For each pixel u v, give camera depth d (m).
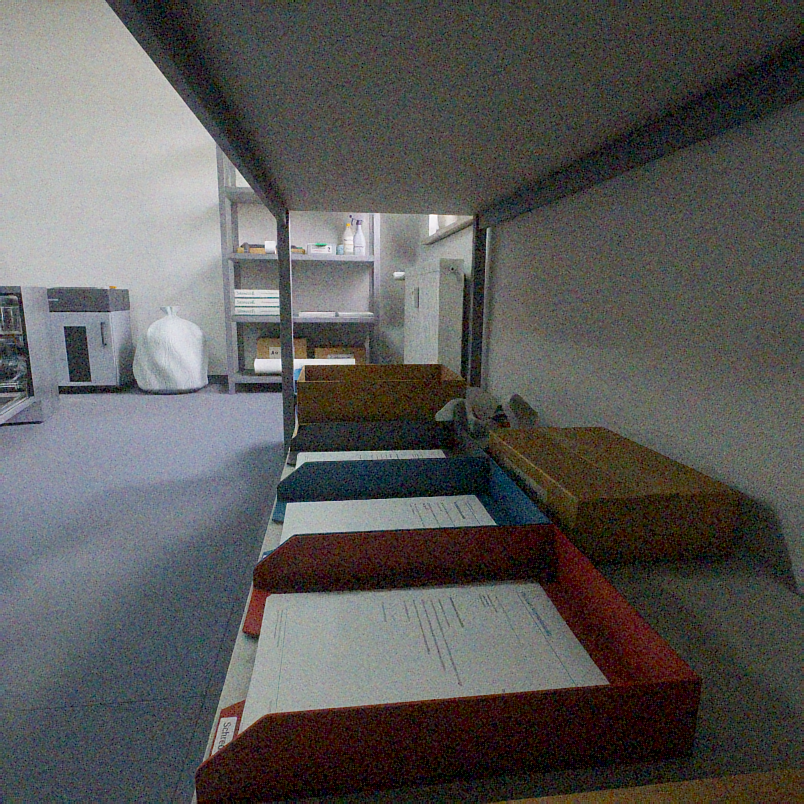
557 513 0.685
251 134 0.907
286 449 1.867
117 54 3.107
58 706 0.792
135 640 0.942
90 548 1.275
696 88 0.684
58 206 3.222
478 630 0.514
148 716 0.775
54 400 2.631
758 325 0.691
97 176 3.217
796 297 0.633
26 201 3.196
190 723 0.763
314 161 1.091
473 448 0.969
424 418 1.309
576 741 0.370
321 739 0.344
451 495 0.861
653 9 0.496
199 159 3.269
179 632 0.966
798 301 0.631
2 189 3.168
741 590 0.605
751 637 0.522
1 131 3.109
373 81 0.673
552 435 0.906
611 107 0.757
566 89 0.693
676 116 0.763
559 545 0.602
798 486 0.634
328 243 3.460
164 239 3.332
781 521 0.659
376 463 0.846
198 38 0.563
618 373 1.032
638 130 0.858
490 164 1.100
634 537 0.652
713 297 0.772
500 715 0.357
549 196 1.211
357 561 0.595
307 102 0.751
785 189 0.647
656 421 0.912
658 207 0.898
